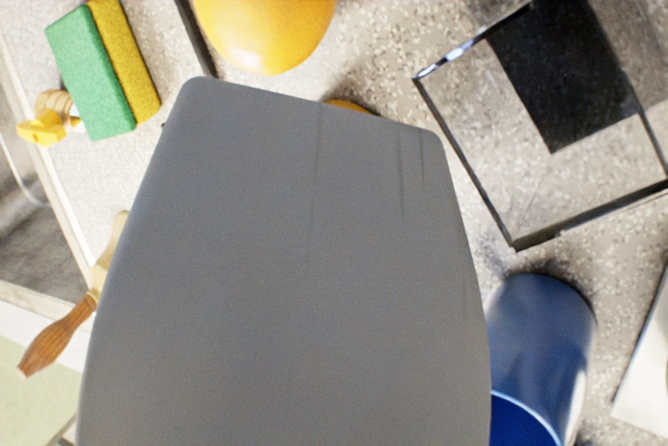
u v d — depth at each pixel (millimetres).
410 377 117
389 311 118
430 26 305
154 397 103
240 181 118
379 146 132
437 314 121
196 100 122
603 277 321
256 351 109
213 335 107
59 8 455
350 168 127
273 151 123
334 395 112
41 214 996
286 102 129
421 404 116
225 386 107
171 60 417
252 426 107
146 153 486
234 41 286
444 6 295
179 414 104
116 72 413
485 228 349
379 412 114
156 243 108
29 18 485
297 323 112
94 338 102
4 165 1003
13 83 543
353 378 113
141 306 105
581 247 320
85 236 616
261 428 108
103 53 401
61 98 480
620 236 303
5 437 2678
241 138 122
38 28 484
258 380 108
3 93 917
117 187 535
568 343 305
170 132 118
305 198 121
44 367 468
